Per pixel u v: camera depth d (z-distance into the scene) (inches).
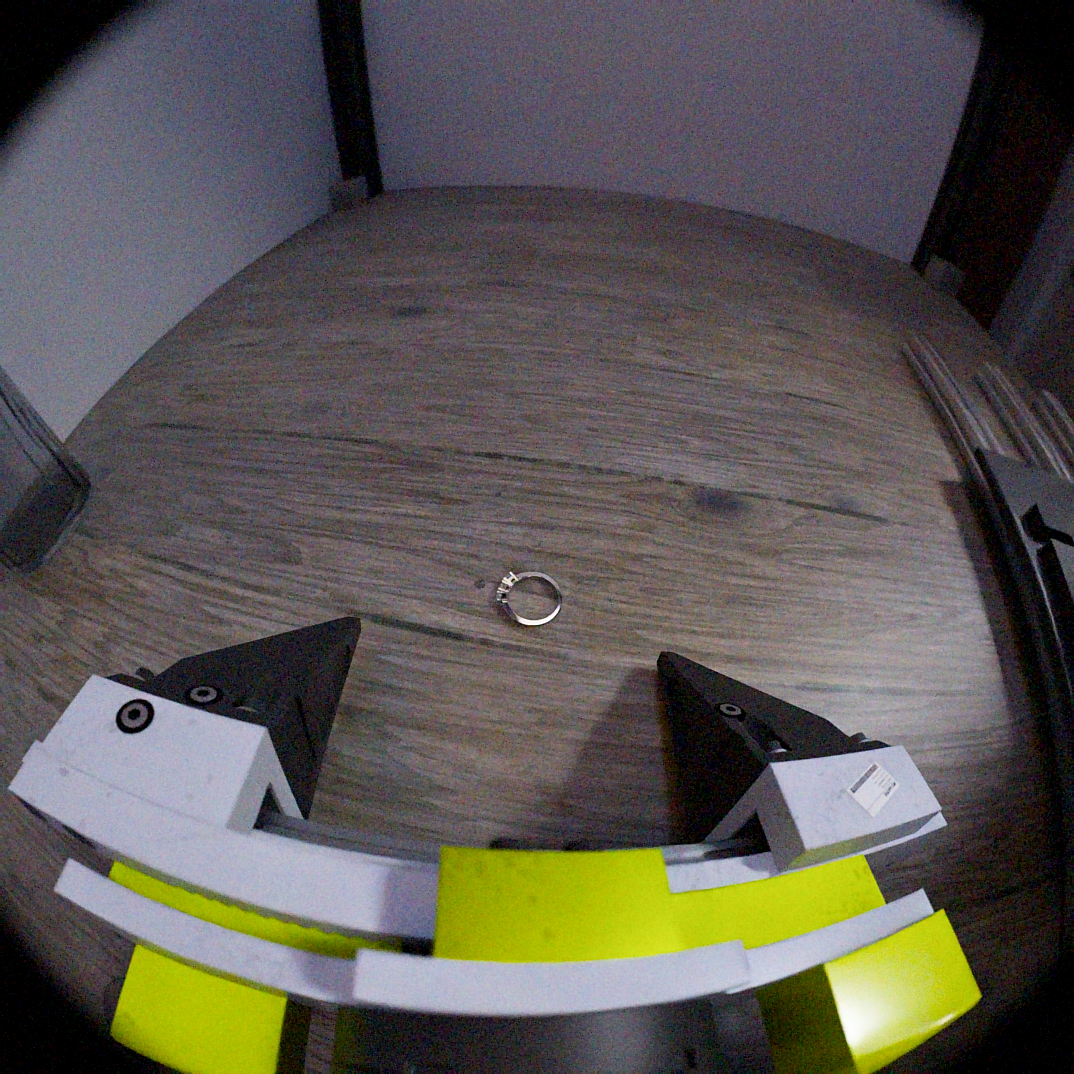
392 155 18.90
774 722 3.91
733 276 13.31
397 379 9.45
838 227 17.82
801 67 12.01
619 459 8.06
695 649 6.02
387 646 5.99
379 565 6.74
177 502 7.46
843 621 6.21
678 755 4.64
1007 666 5.51
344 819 4.62
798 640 6.05
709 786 3.93
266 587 6.45
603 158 18.10
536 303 11.47
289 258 14.85
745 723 3.99
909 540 7.11
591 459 8.05
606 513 7.36
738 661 5.90
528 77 15.12
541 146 18.02
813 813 2.68
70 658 5.37
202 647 5.79
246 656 3.59
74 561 6.55
